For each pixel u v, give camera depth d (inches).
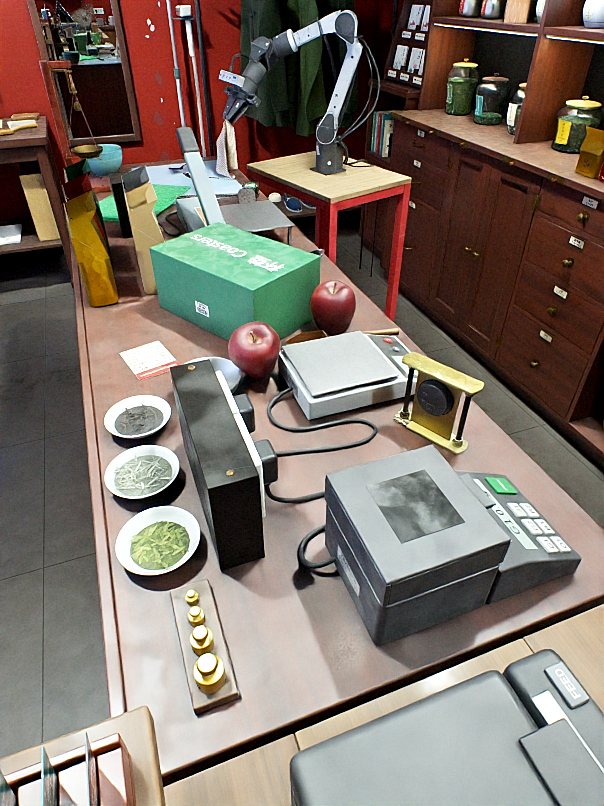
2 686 51.11
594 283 66.69
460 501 19.54
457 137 84.39
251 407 24.62
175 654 19.58
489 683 12.52
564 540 22.24
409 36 106.58
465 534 18.37
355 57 61.15
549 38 72.53
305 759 11.31
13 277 121.78
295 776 11.16
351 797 10.78
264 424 29.72
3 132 98.84
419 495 19.74
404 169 101.57
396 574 17.14
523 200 75.18
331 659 19.42
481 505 19.39
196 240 38.52
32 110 113.15
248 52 114.68
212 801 14.77
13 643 54.43
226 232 39.74
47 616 56.73
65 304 111.53
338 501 19.83
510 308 82.26
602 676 17.40
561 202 68.73
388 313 79.21
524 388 83.20
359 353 31.87
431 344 98.93
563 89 77.76
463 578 18.72
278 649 19.72
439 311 100.96
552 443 77.72
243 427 22.15
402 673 19.02
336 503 20.09
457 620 20.59
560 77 76.48
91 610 57.26
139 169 44.86
